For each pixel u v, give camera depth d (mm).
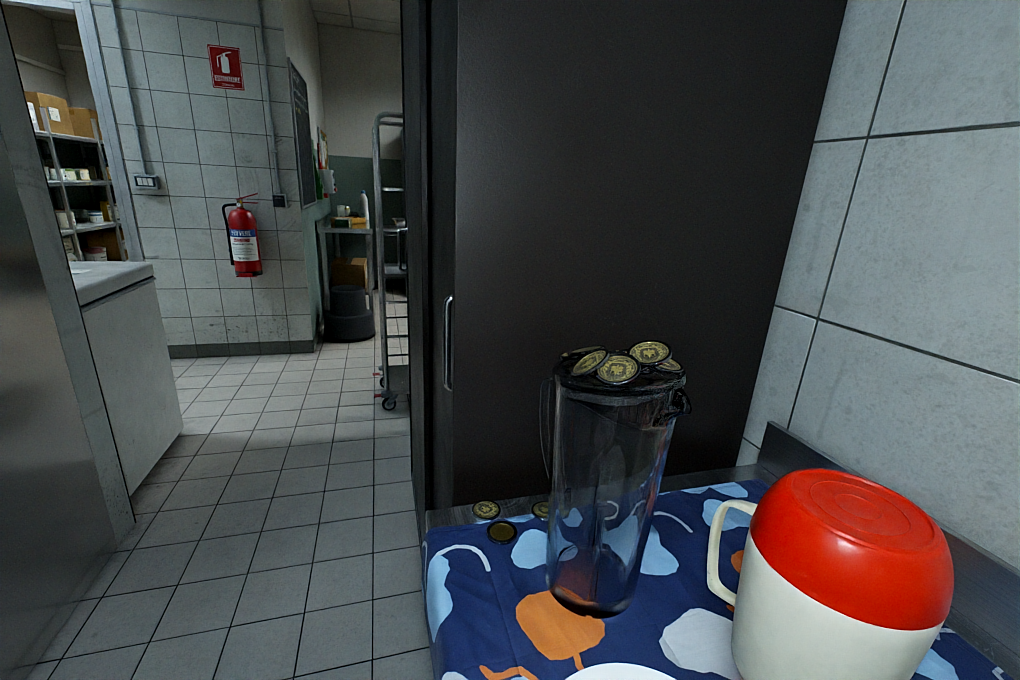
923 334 550
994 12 476
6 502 1132
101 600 1395
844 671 316
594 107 562
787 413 741
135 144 2763
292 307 3308
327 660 1258
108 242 5279
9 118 1192
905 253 565
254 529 1707
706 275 687
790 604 329
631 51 553
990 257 487
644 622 473
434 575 519
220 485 1936
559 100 548
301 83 3345
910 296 562
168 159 2831
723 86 599
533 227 589
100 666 1211
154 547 1600
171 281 3045
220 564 1546
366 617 1388
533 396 671
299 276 3255
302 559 1585
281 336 3351
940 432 537
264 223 3087
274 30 2773
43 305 1284
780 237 703
